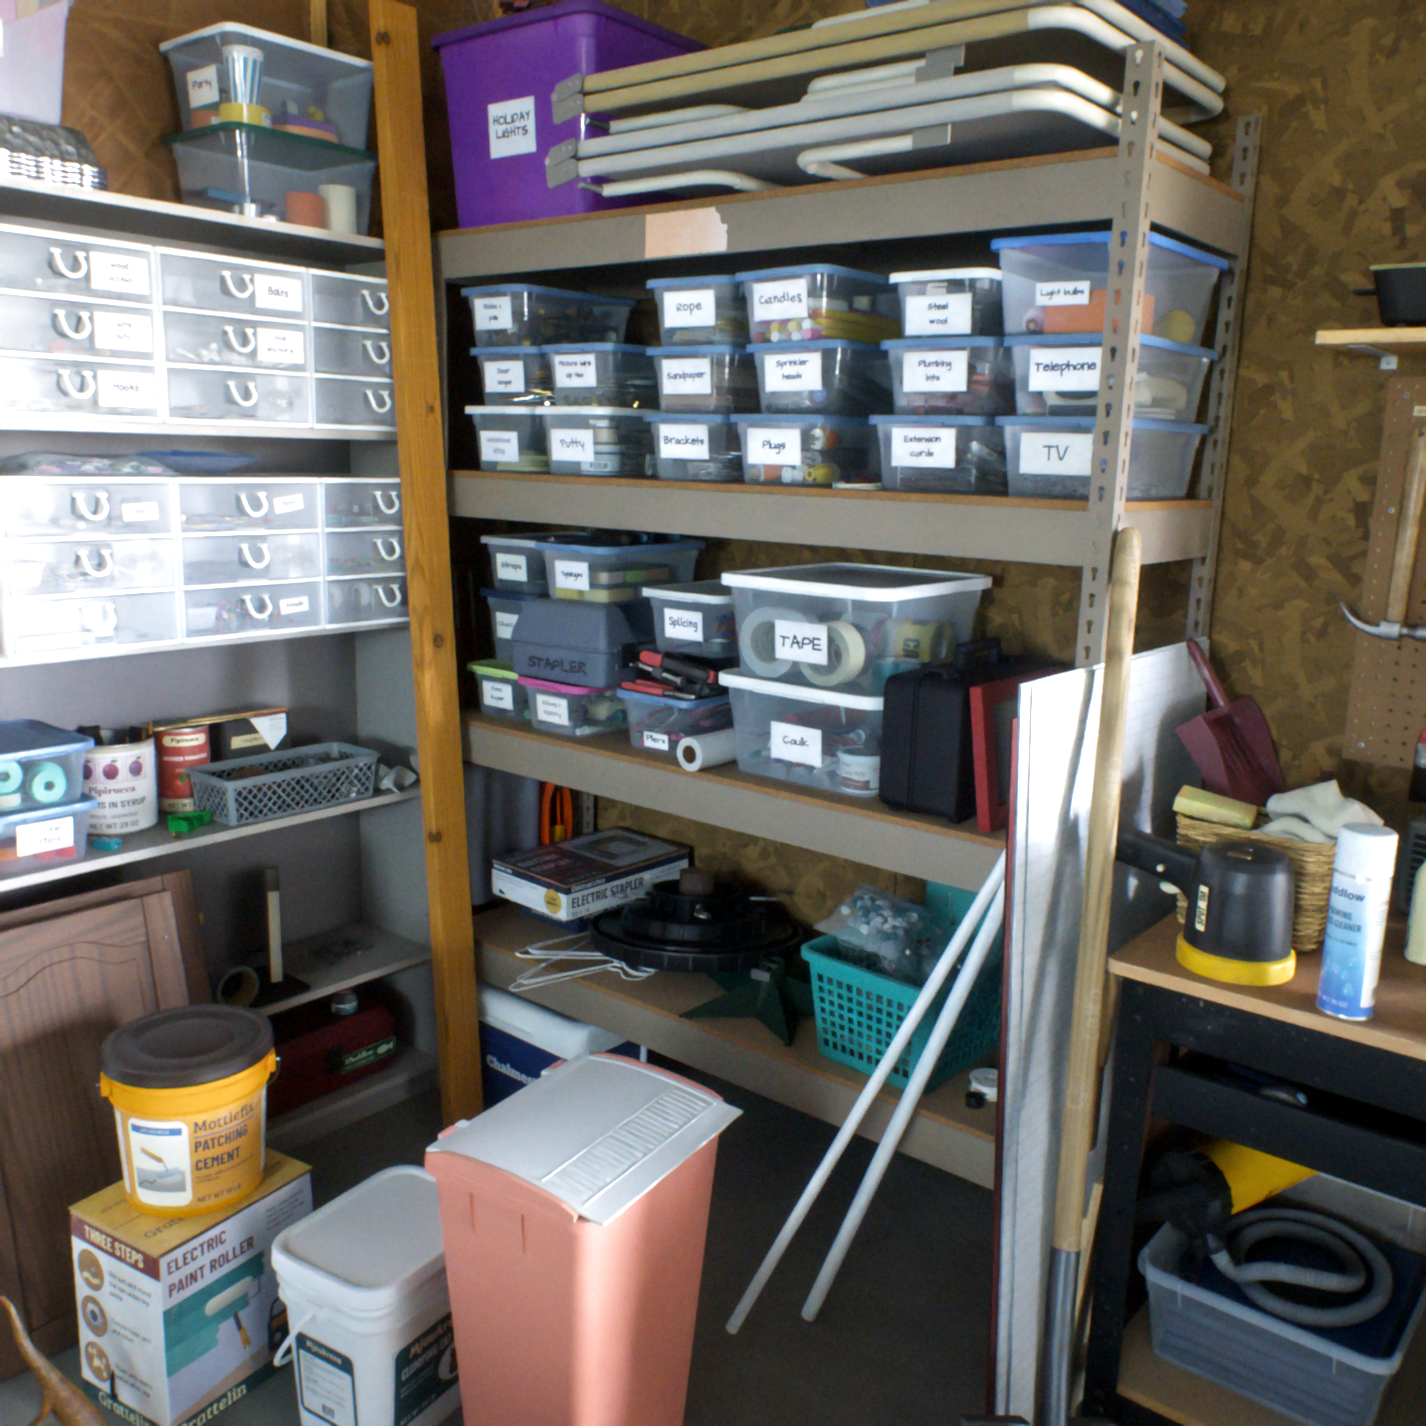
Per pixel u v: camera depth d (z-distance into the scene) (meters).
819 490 2.191
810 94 1.944
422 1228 2.010
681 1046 2.575
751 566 2.914
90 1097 2.225
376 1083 2.958
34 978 2.164
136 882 2.405
